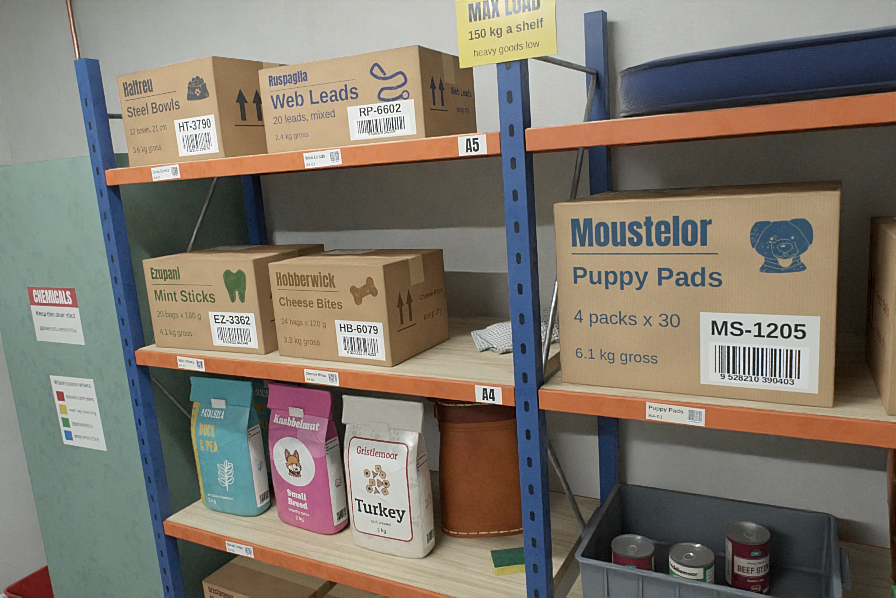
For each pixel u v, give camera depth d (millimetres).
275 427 1608
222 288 1498
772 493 1495
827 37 846
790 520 1315
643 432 1607
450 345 1450
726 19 1353
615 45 1462
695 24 1381
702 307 1015
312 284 1379
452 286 1773
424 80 1205
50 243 1768
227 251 1641
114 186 1567
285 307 1430
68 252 1740
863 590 1250
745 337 994
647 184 1489
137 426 1673
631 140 983
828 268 925
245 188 1958
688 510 1404
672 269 1025
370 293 1309
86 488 1919
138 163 1544
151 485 1695
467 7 1054
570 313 1121
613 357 1100
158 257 1621
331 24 1787
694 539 1407
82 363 1808
